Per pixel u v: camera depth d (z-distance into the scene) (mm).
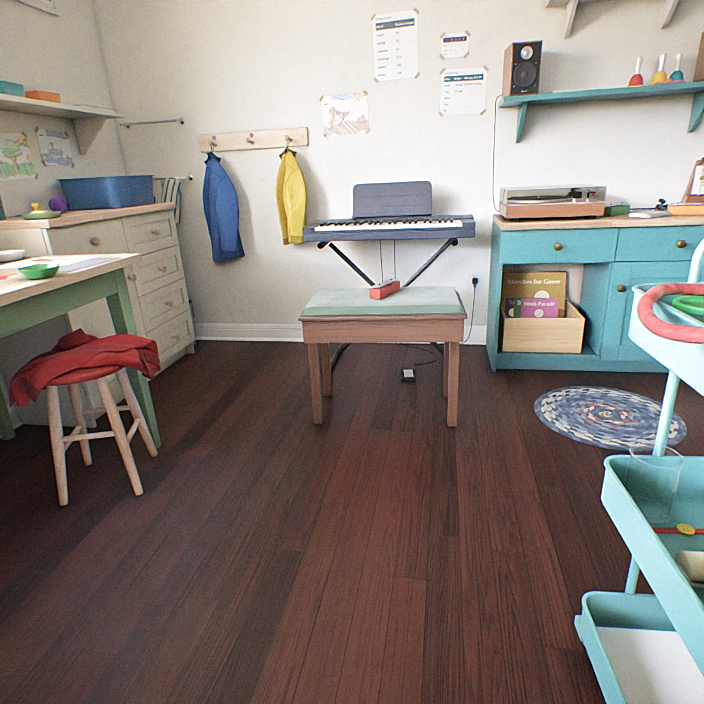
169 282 2560
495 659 1007
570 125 2317
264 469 1700
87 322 1985
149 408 1808
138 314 2304
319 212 2690
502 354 2348
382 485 1580
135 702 962
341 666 1010
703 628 544
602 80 2230
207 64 2525
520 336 2330
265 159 2642
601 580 1181
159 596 1205
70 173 2396
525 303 2544
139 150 2757
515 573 1215
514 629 1070
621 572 1201
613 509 783
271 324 2987
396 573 1234
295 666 1016
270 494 1565
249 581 1234
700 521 775
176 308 2633
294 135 2554
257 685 982
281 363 2641
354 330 1803
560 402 2041
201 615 1146
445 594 1166
